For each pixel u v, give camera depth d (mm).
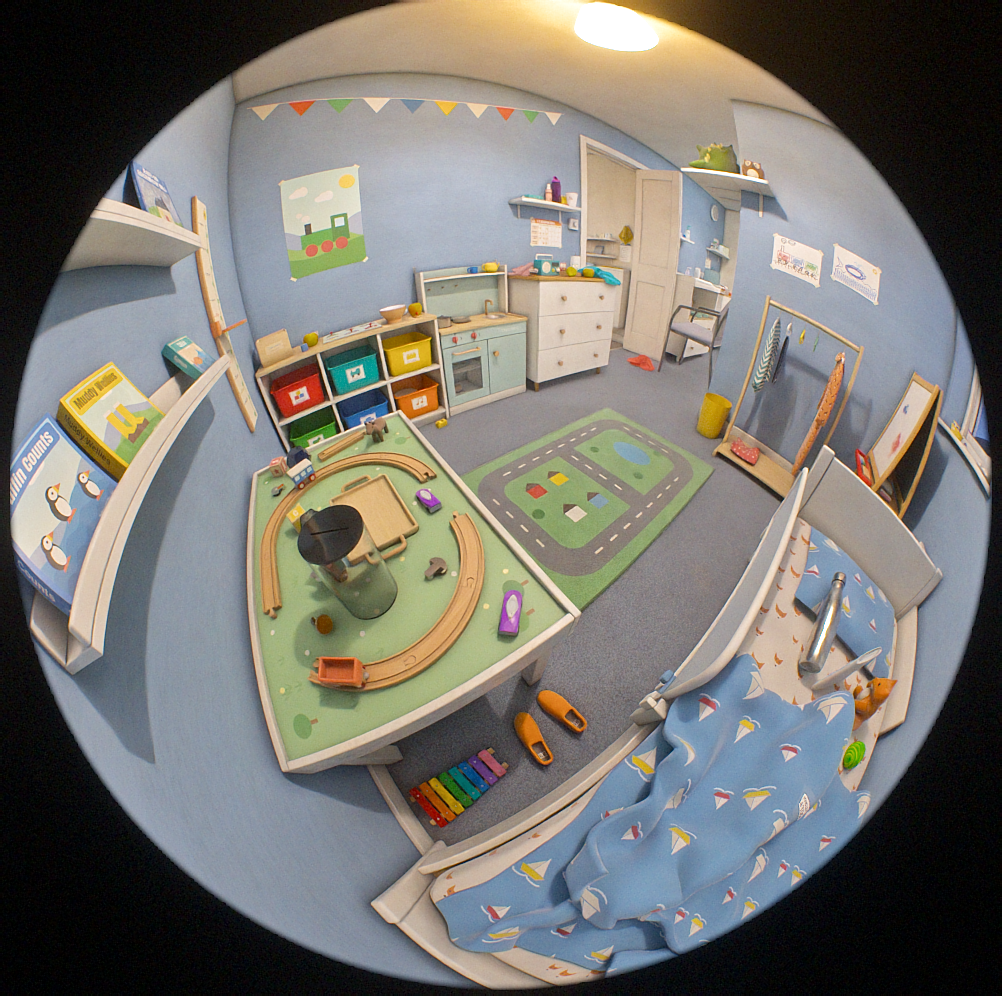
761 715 303
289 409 1205
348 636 404
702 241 2509
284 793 194
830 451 538
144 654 122
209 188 305
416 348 1432
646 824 211
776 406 1237
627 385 2136
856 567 439
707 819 180
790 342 996
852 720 133
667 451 1483
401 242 1264
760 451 1428
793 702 317
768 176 489
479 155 1075
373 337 1337
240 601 411
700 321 2455
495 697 702
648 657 748
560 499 1244
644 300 2398
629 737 439
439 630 408
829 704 203
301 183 732
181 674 169
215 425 537
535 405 1875
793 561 571
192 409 295
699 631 781
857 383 704
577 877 147
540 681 731
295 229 894
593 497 1246
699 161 673
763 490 1240
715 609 827
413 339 1626
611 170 1838
